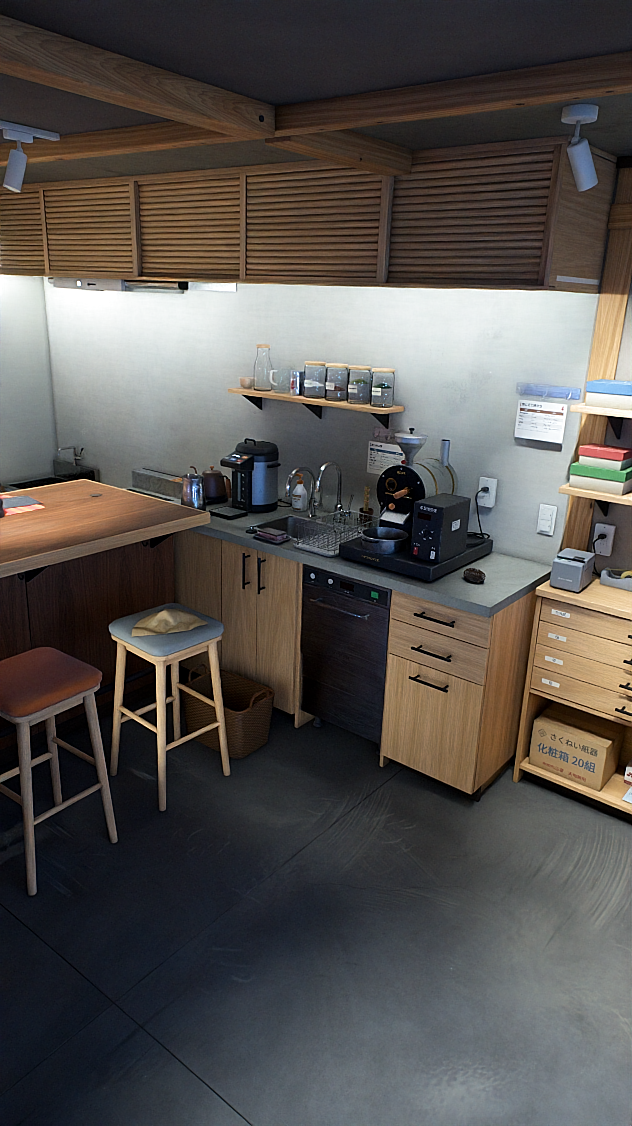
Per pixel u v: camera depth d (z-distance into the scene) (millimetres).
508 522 3300
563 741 3089
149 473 4589
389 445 3539
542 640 3009
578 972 2335
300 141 2269
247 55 1727
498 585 2972
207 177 3336
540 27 1494
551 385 3053
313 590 3309
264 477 3782
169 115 1979
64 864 2682
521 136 2434
